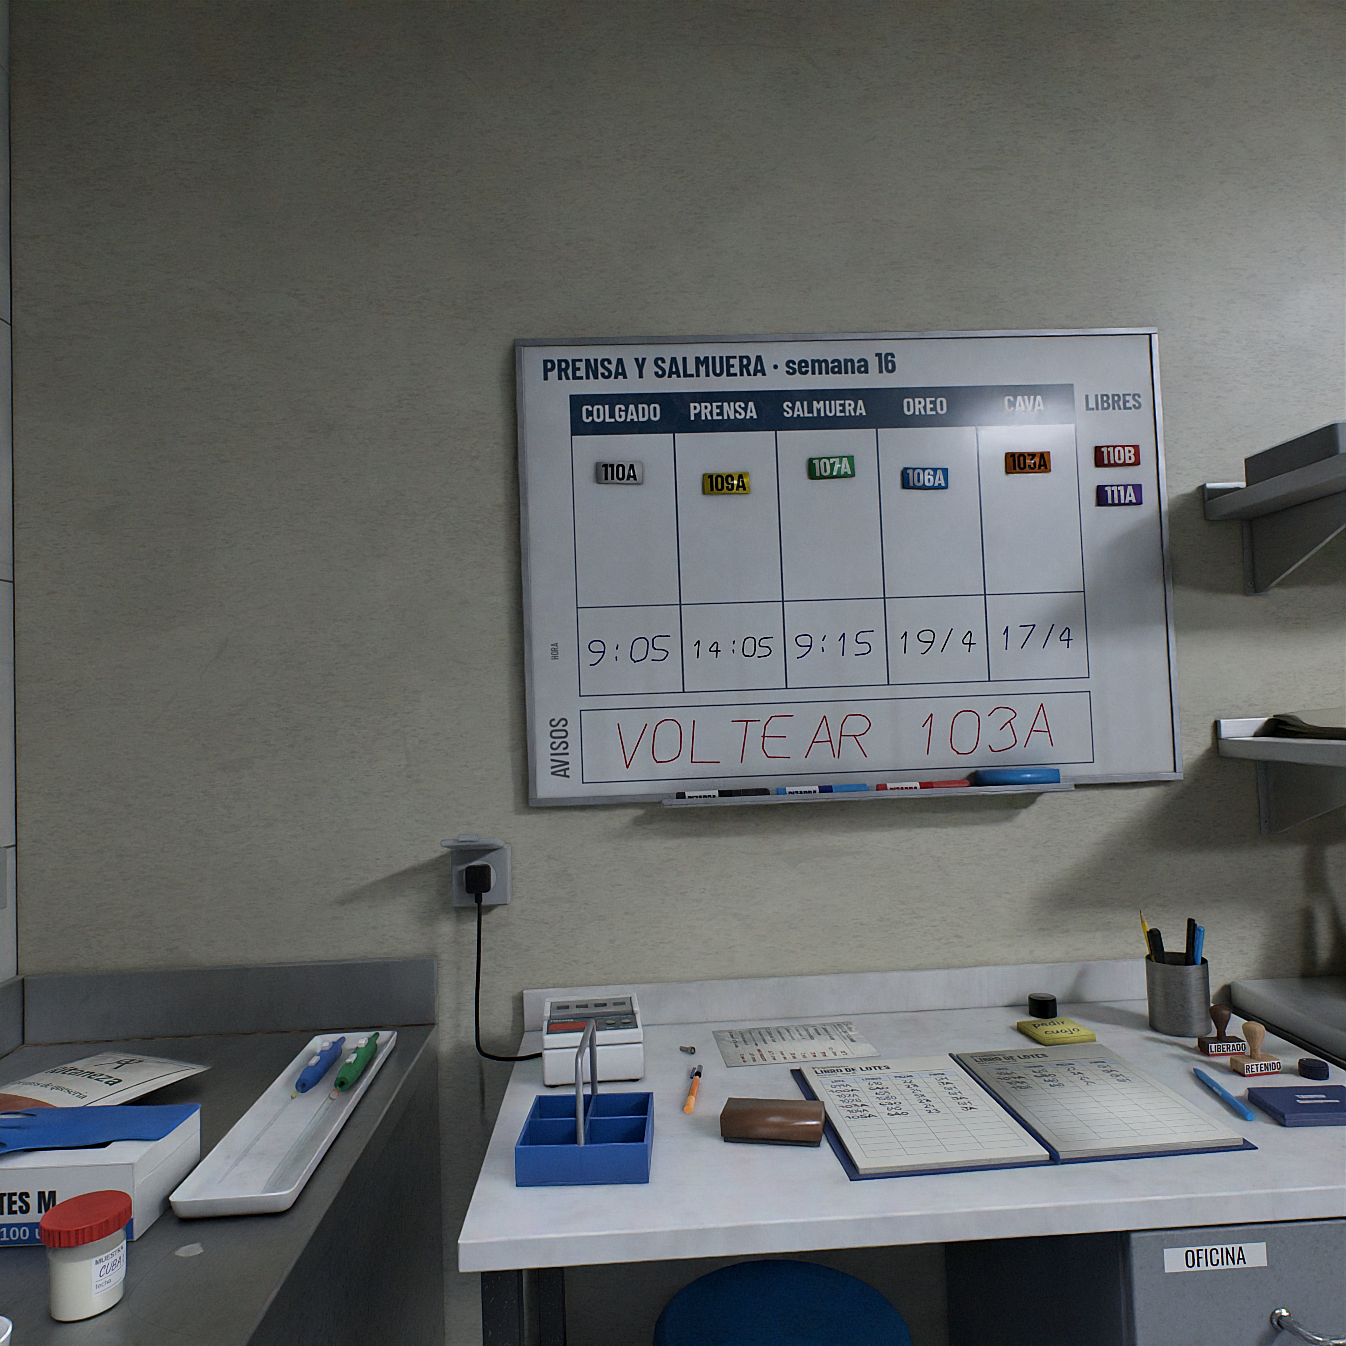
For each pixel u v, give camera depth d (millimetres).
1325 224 1625
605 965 1518
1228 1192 944
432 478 1538
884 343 1564
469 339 1550
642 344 1545
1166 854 1567
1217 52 1629
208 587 1515
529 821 1522
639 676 1523
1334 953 1572
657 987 1504
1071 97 1614
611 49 1581
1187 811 1571
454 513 1537
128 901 1489
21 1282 830
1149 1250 941
